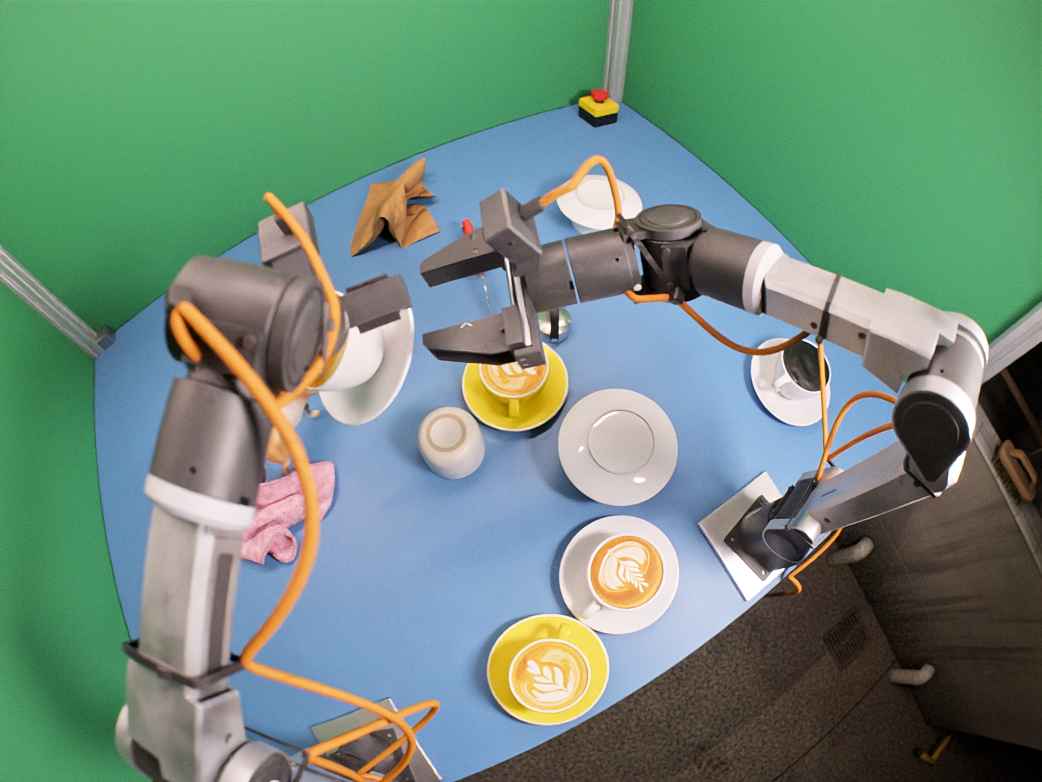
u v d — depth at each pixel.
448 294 0.758
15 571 0.340
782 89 0.596
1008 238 0.352
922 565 0.854
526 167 0.893
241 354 0.176
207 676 0.149
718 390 0.673
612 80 0.940
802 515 0.412
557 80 0.919
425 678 0.520
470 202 0.851
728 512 0.588
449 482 0.630
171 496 0.153
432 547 0.593
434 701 0.315
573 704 0.448
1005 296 0.393
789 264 0.291
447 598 0.565
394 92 0.764
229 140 0.648
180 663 0.144
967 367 0.190
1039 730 0.466
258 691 0.500
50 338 0.595
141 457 0.653
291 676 0.198
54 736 0.265
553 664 0.471
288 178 0.801
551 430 0.656
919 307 0.220
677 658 0.518
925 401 0.200
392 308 0.337
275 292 0.184
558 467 0.634
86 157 0.467
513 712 0.483
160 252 0.731
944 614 0.788
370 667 0.525
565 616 0.534
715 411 0.659
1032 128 0.250
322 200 0.884
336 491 0.627
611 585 0.508
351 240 0.824
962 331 0.205
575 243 0.364
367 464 0.643
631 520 0.582
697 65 0.731
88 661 0.394
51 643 0.344
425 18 0.645
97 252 0.617
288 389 0.203
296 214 0.305
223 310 0.176
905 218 0.518
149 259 0.723
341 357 0.397
